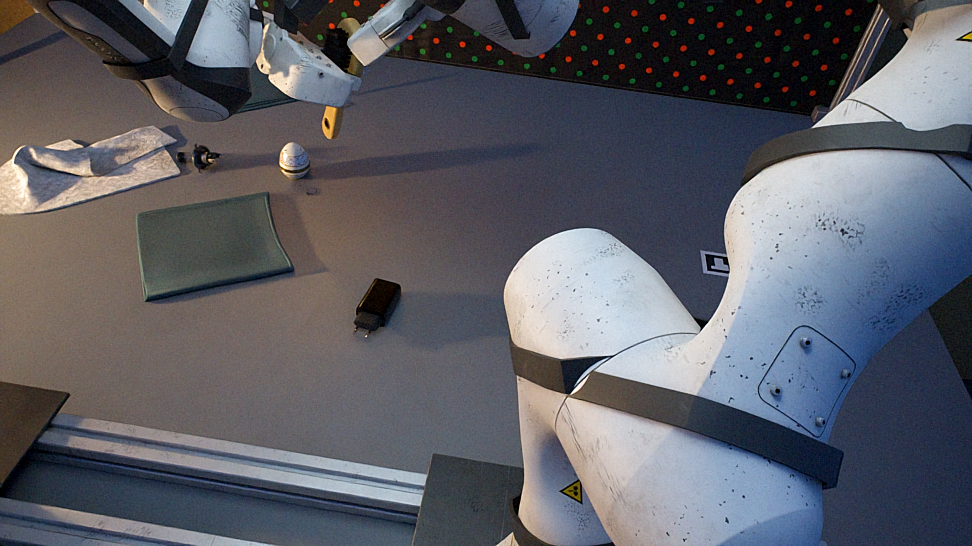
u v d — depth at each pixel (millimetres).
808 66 1438
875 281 328
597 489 366
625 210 1197
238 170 1190
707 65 1465
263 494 745
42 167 1141
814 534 330
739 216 365
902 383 954
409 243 1086
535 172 1260
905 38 1533
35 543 658
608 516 359
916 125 320
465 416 854
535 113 1419
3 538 659
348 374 887
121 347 889
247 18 678
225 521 731
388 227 1110
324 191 1166
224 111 668
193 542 671
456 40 1504
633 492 343
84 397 829
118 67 583
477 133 1343
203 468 729
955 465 861
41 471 755
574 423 384
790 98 1489
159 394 841
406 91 1442
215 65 636
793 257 337
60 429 757
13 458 714
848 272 329
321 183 1182
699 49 1445
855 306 332
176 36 588
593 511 463
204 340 908
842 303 331
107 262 1000
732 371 335
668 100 1508
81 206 1086
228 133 1271
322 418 835
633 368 370
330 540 725
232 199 1120
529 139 1342
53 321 911
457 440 828
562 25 661
